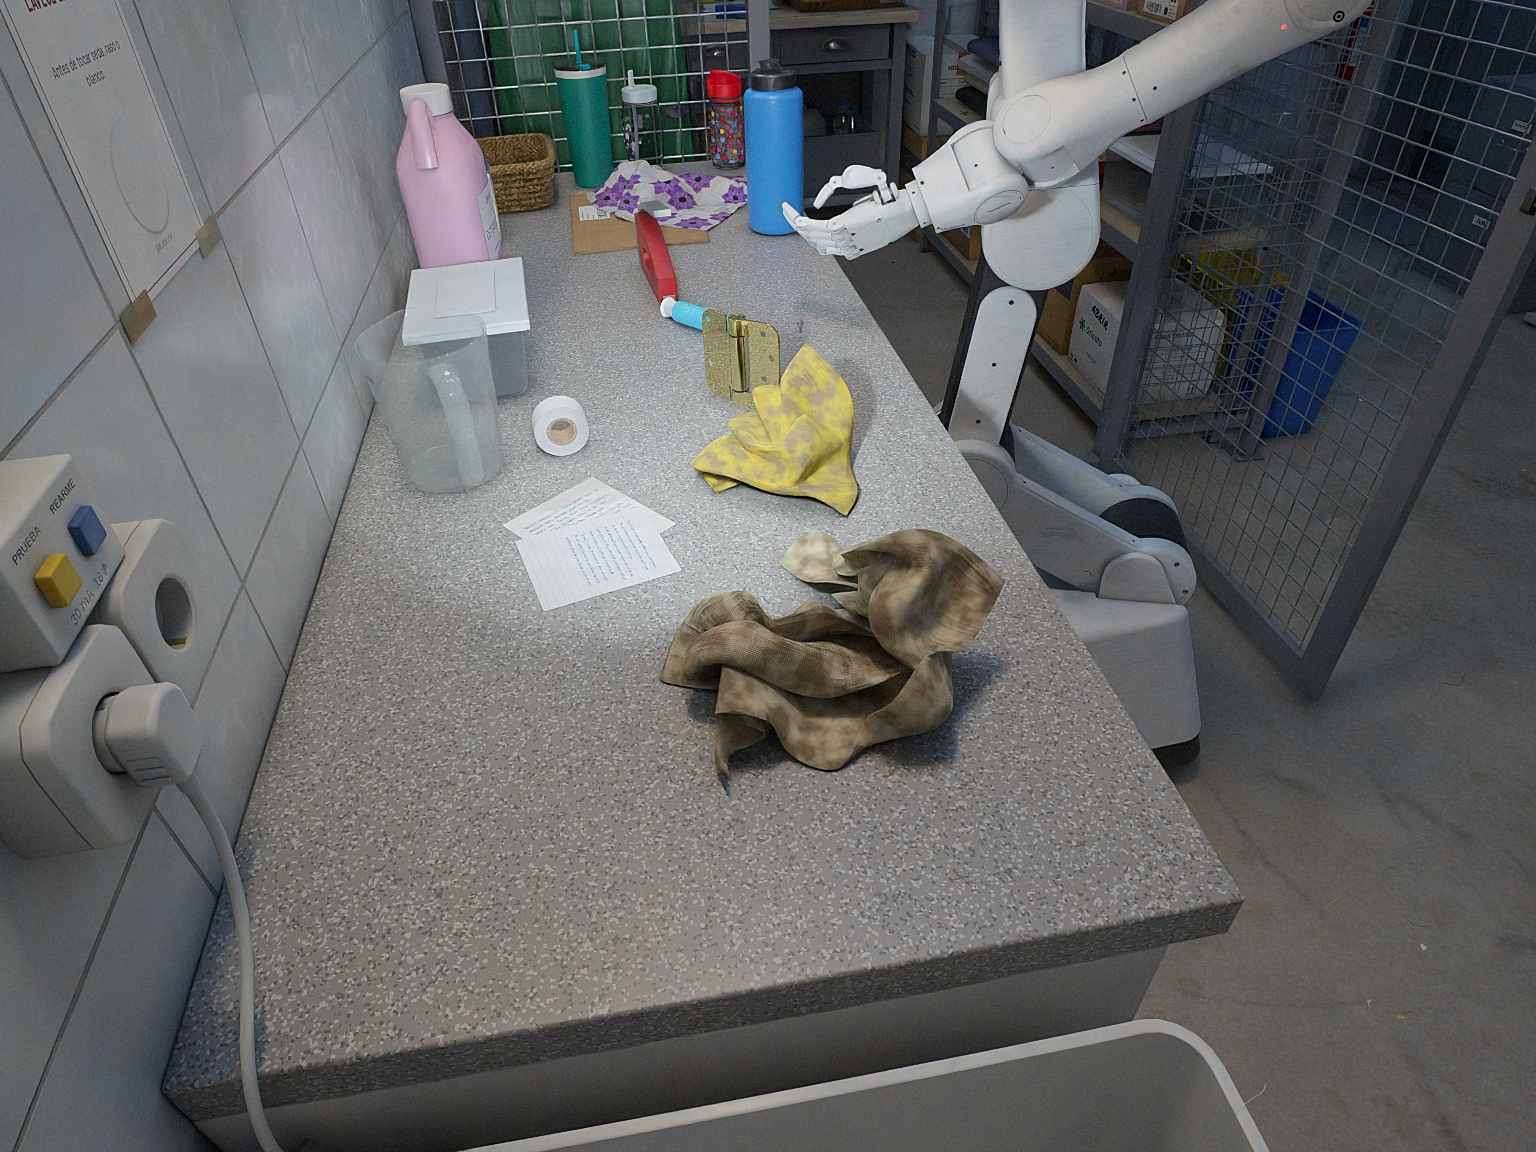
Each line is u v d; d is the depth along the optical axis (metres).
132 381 0.555
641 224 1.287
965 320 1.459
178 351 0.617
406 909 0.564
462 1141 0.576
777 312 1.236
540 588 0.800
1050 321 2.877
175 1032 0.508
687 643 0.723
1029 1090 0.560
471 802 0.626
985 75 3.205
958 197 1.071
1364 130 4.484
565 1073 0.542
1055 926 0.543
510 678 0.717
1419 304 3.377
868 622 0.747
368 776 0.645
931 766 0.638
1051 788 0.620
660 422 1.017
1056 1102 0.577
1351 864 1.588
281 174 0.858
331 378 0.933
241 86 0.784
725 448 0.896
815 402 0.930
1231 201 4.322
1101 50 3.207
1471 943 1.467
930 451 0.954
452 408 1.057
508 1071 0.529
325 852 0.597
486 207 1.196
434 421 1.035
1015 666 0.711
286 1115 0.519
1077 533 1.536
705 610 0.704
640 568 0.817
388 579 0.817
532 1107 0.562
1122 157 2.581
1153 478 2.531
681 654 0.720
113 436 0.527
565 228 1.527
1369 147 4.455
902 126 3.930
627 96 1.660
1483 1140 1.244
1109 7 2.277
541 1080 0.542
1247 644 2.018
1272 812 1.678
